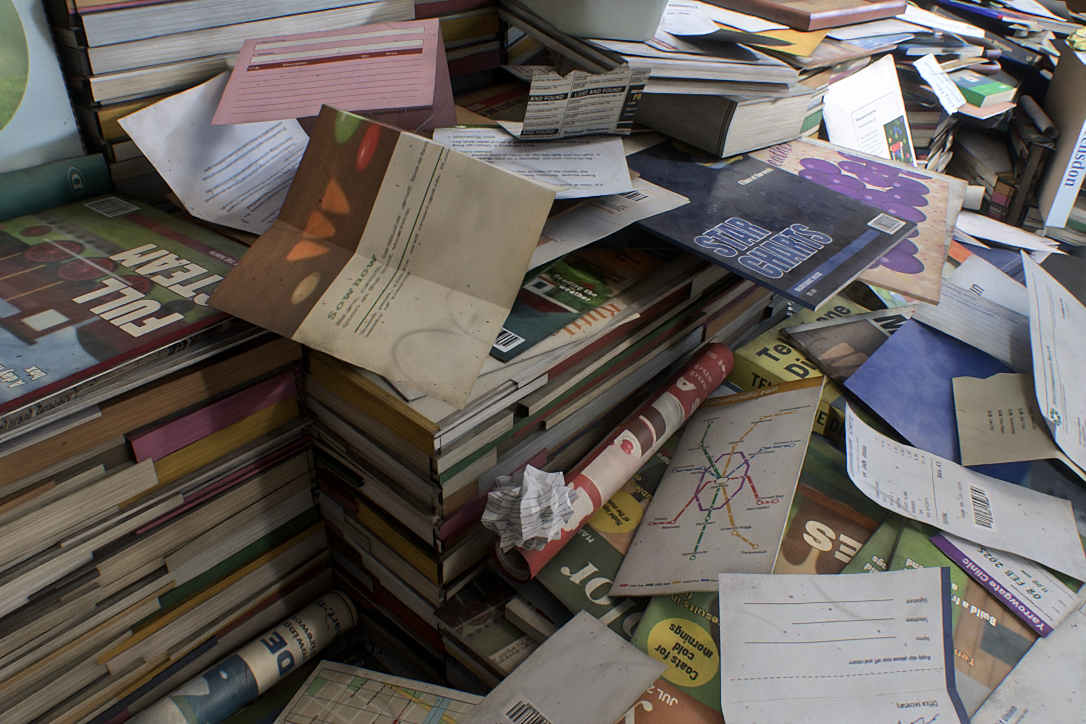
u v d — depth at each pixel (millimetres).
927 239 711
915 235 714
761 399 677
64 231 542
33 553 440
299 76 590
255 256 477
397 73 582
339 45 614
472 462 529
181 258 516
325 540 627
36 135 562
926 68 1305
